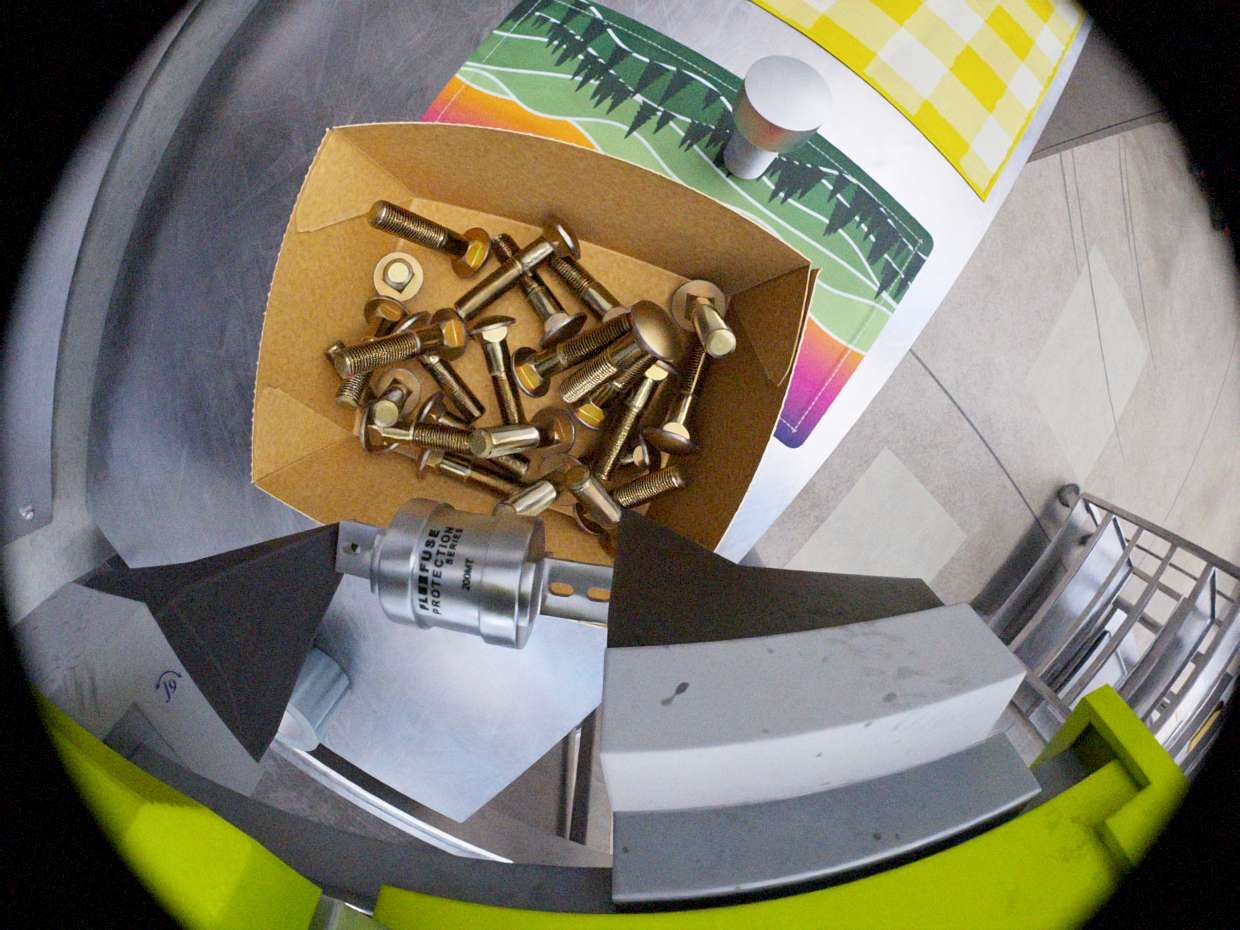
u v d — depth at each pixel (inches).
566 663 9.41
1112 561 38.73
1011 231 37.20
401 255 6.73
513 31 5.80
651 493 6.89
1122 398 42.37
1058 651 34.70
